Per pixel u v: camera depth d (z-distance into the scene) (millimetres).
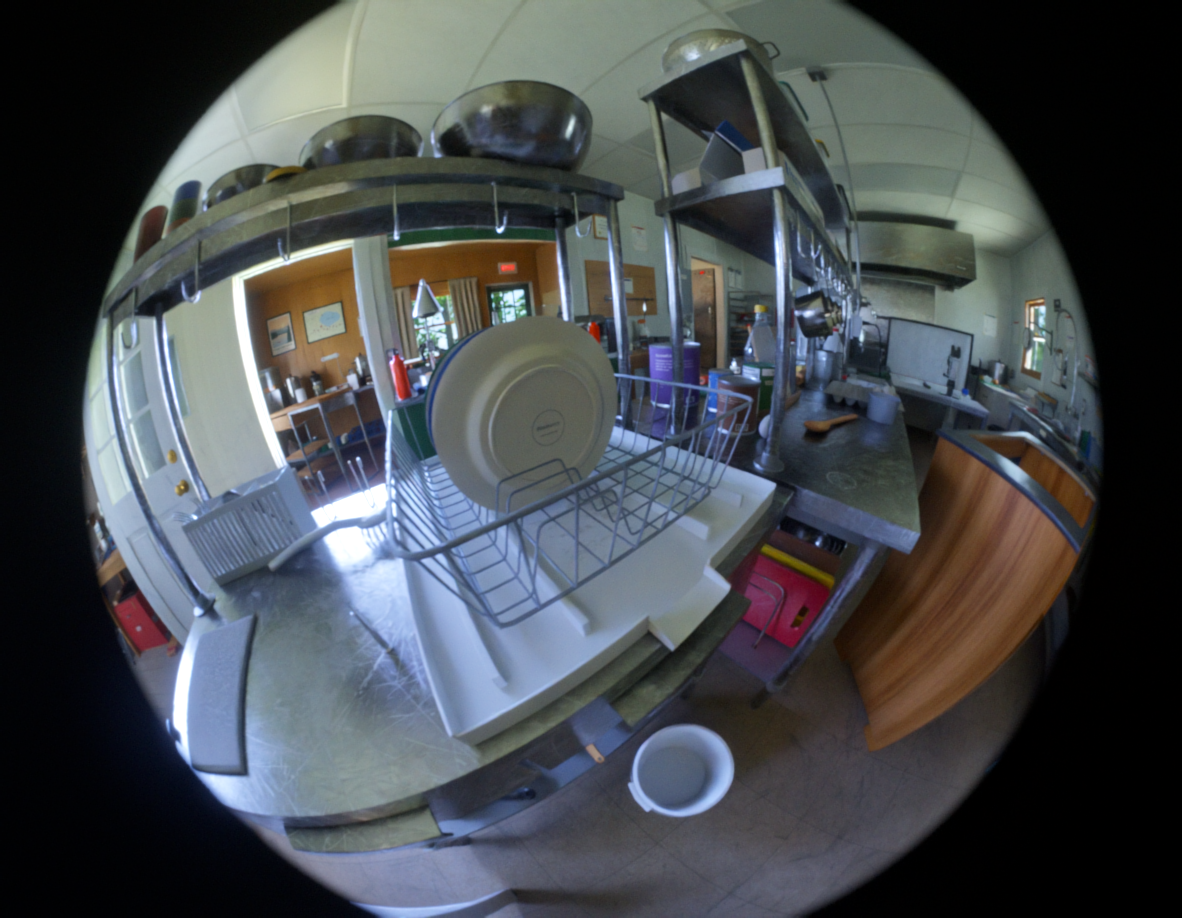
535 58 562
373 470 2749
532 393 277
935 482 431
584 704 171
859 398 731
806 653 464
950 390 1250
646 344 2869
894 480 357
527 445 296
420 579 281
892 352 2106
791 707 613
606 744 495
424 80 521
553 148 299
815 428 558
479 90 198
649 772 531
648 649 212
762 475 451
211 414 795
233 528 232
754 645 678
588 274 2329
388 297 1475
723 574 276
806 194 338
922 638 360
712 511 364
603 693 180
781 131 366
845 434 553
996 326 1093
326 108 378
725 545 282
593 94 880
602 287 2459
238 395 932
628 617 237
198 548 180
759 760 485
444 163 253
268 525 279
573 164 354
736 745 556
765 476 447
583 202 412
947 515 377
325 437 3093
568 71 681
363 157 193
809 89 500
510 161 303
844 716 498
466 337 310
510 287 4299
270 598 223
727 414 266
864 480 377
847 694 565
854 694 551
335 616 227
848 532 456
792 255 714
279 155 453
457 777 109
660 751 591
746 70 173
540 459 313
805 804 289
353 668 175
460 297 3725
